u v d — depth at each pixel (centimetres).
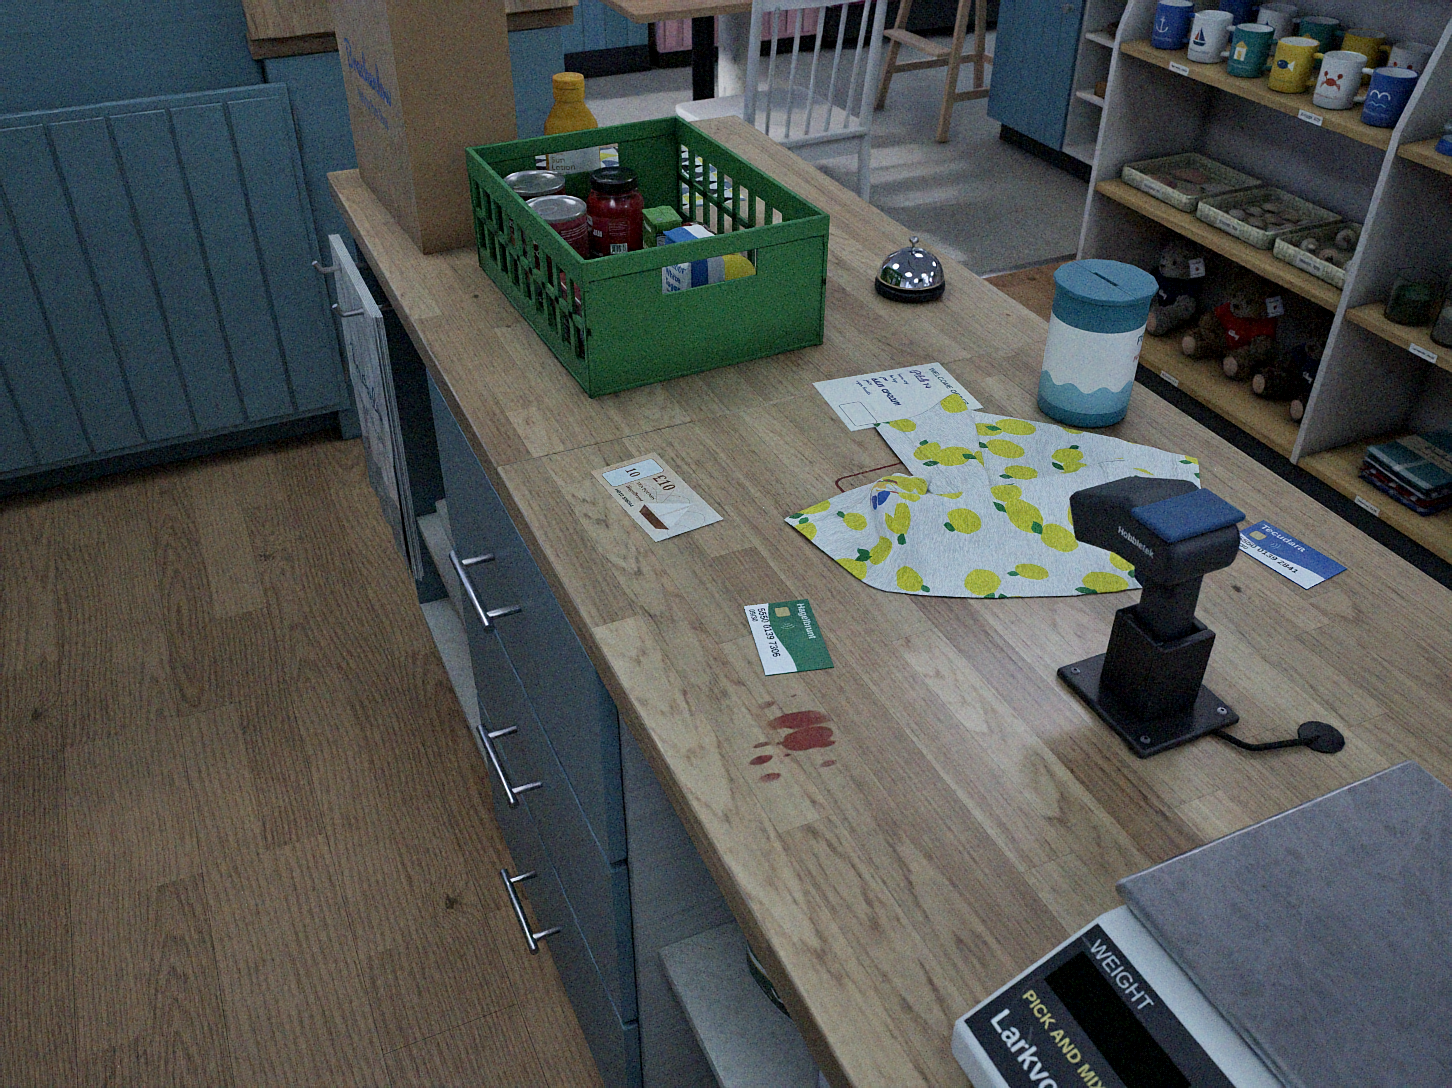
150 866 196.4
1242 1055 61.2
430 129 152.5
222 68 252.4
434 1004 176.6
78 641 240.4
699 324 131.5
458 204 159.1
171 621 245.3
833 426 125.6
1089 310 118.1
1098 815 84.2
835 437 123.9
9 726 221.7
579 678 108.6
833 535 109.6
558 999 177.3
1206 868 68.5
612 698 98.5
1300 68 253.7
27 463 267.8
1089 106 434.1
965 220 413.0
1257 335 297.2
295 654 237.3
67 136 237.7
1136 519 84.2
